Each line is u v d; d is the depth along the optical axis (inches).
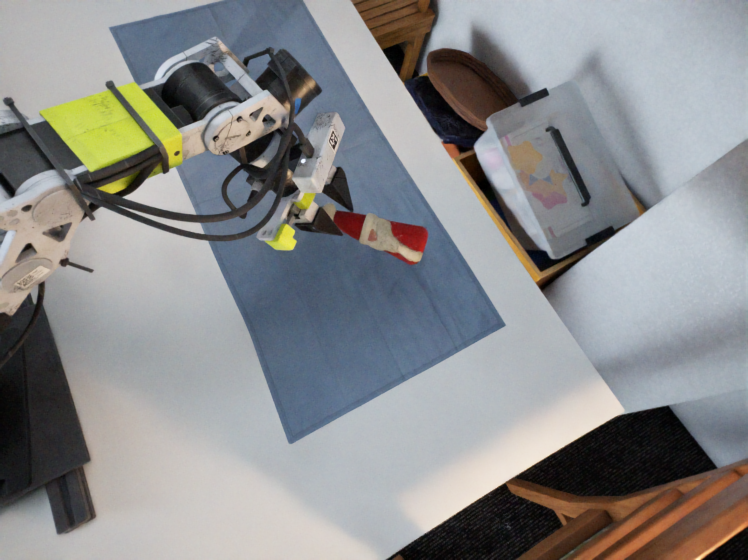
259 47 37.24
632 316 47.62
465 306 31.04
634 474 61.06
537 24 57.81
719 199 36.46
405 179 34.21
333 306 30.13
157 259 30.17
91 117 17.05
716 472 31.26
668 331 44.91
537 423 28.82
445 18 70.83
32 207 15.32
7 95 33.39
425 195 33.91
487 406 28.86
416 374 29.08
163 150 16.96
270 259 30.88
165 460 26.14
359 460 27.04
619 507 41.03
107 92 17.72
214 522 25.34
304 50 37.61
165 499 25.51
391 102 36.67
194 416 27.04
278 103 19.67
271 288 30.15
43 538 24.53
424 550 55.57
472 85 64.67
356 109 36.06
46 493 25.19
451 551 55.83
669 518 28.29
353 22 39.21
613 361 52.43
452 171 34.90
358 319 29.98
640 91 50.54
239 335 28.91
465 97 62.33
